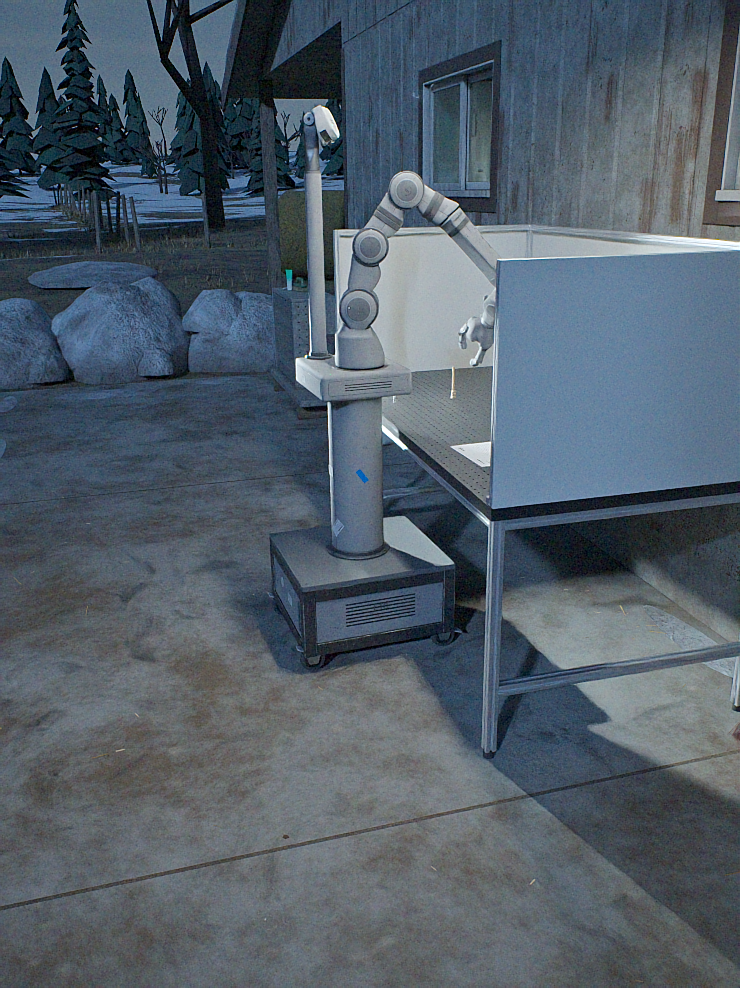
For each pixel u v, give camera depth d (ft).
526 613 10.061
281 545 9.534
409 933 5.776
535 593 10.549
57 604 10.464
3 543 12.311
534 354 6.352
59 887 6.204
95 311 23.091
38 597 10.653
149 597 10.606
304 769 7.422
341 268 10.985
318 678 8.796
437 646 9.371
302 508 13.473
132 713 8.257
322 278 8.946
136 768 7.469
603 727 7.930
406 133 17.455
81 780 7.328
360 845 6.555
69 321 23.396
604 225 10.841
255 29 29.114
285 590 9.407
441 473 7.757
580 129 11.142
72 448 16.818
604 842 6.546
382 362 8.673
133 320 23.029
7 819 6.886
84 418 19.030
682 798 7.000
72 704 8.417
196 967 5.548
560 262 6.177
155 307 23.722
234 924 5.868
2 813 6.953
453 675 8.811
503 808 6.920
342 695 8.495
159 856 6.478
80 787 7.242
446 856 6.434
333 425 8.802
